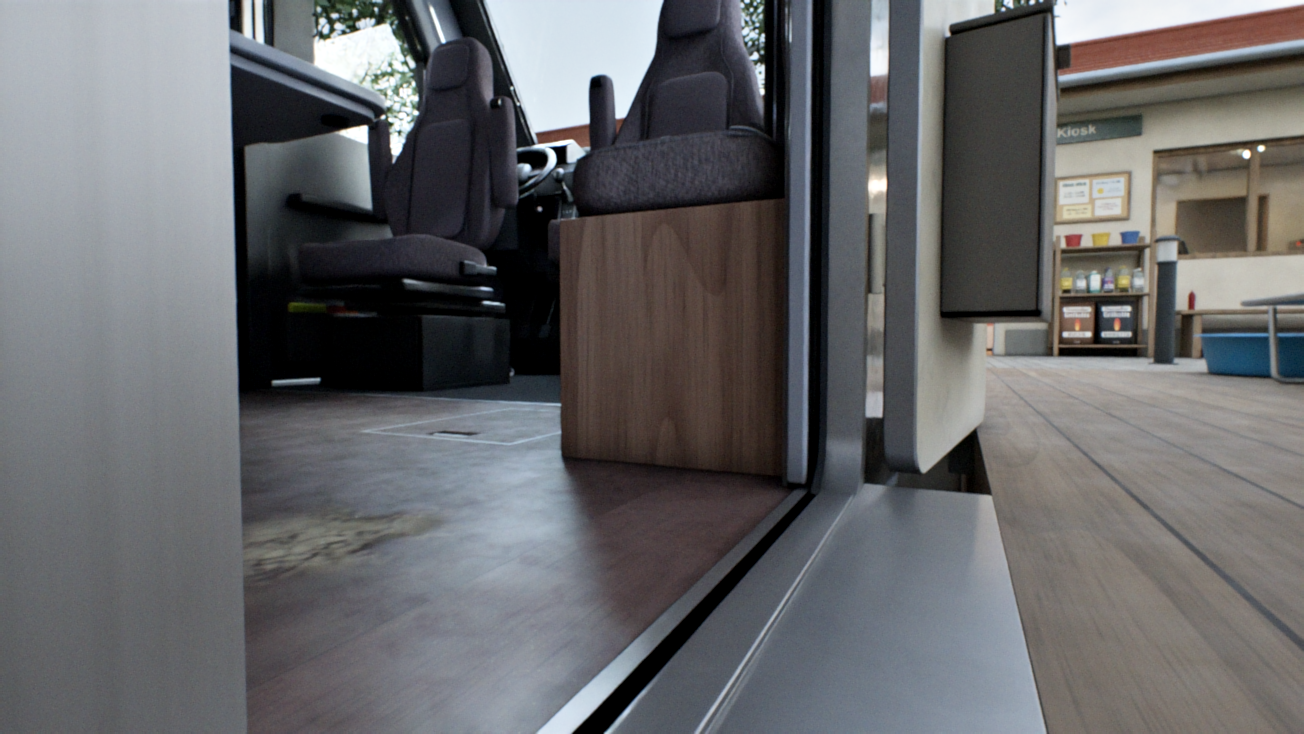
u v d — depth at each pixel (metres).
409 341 2.075
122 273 0.080
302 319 2.286
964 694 0.309
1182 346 6.151
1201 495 0.705
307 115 1.471
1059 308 6.403
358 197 2.590
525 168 2.782
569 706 0.292
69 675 0.076
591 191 0.903
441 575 0.465
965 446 1.383
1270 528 0.582
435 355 2.120
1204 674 0.328
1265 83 5.801
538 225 2.948
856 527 0.584
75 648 0.076
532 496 0.699
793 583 0.440
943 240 0.825
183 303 0.086
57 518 0.074
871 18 0.736
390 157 2.517
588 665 0.337
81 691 0.077
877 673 0.329
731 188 0.824
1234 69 5.639
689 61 2.018
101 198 0.078
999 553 0.514
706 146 0.827
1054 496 0.700
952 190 0.817
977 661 0.341
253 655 0.347
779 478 0.791
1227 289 6.102
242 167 2.153
